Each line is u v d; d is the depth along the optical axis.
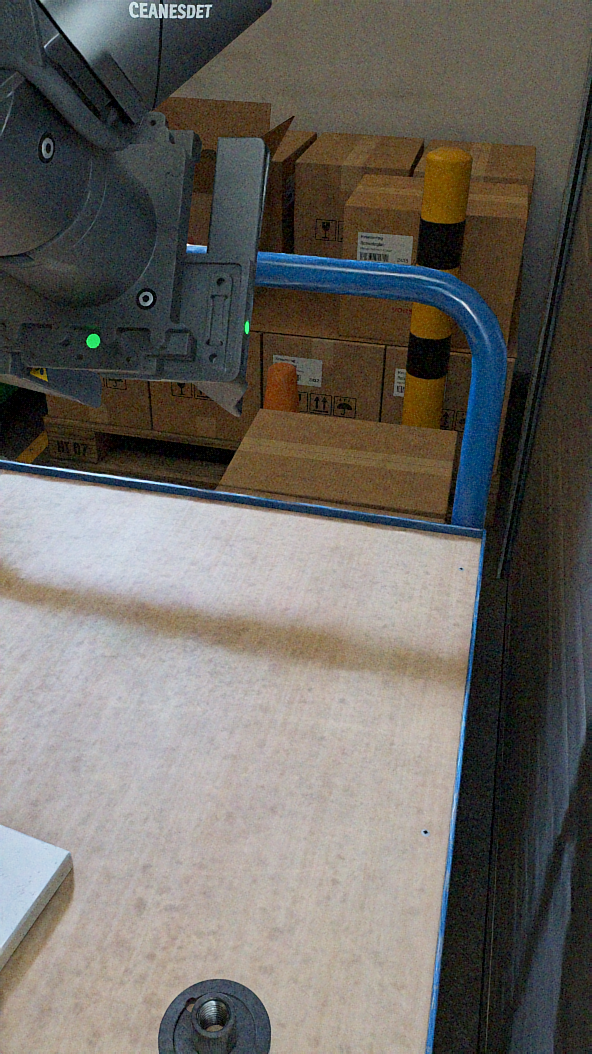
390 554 0.721
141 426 2.332
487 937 1.290
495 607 1.983
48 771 0.534
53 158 0.259
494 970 1.150
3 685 0.593
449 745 0.556
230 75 2.586
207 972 0.435
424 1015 0.419
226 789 0.525
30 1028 0.411
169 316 0.332
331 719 0.573
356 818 0.510
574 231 1.609
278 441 1.649
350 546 0.730
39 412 2.711
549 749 0.936
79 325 0.339
